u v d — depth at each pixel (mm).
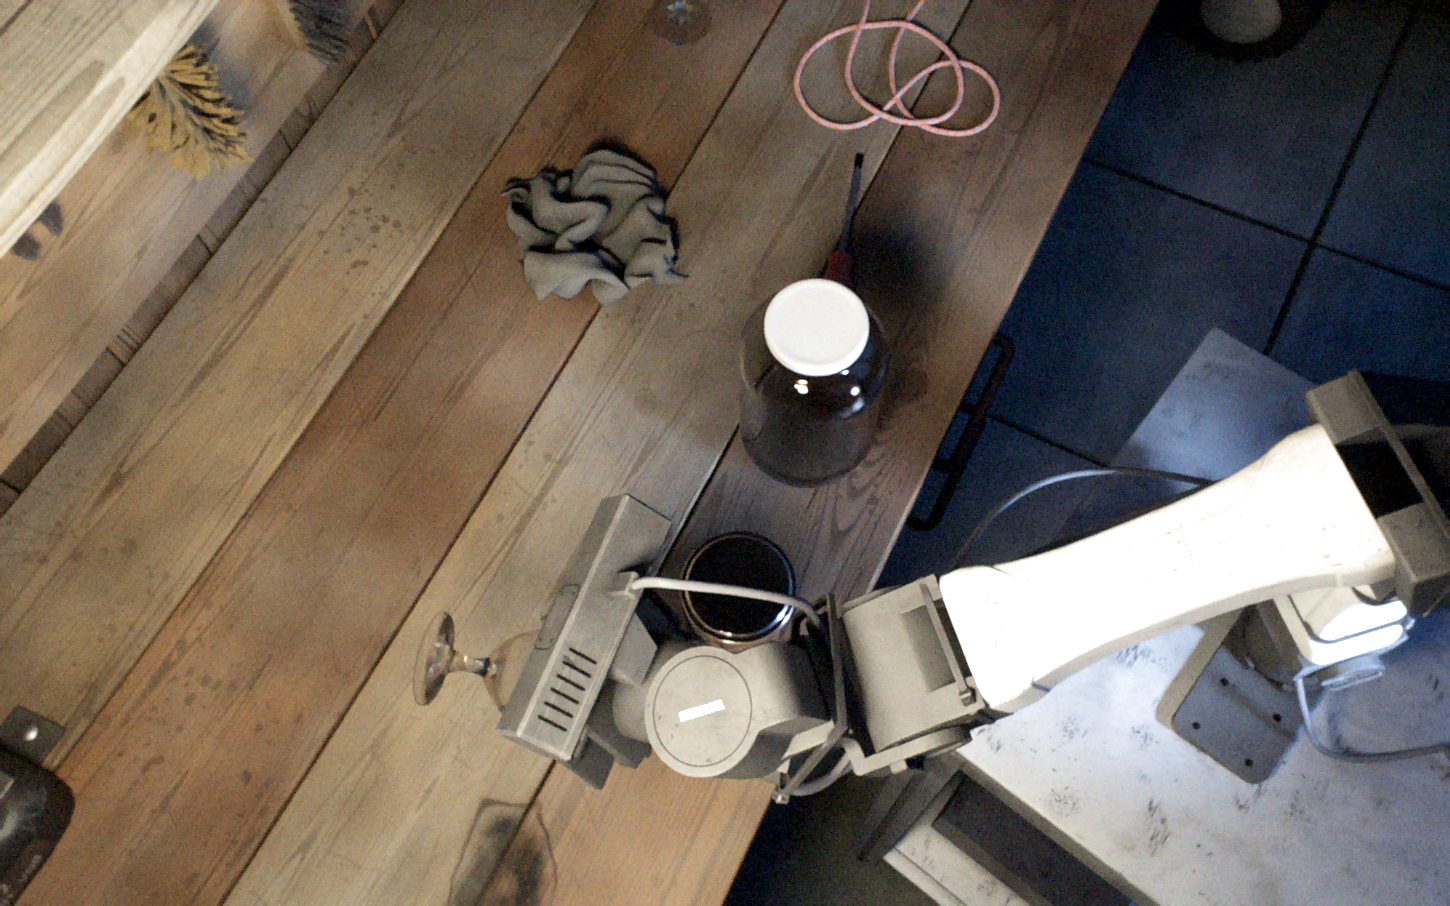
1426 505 546
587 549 628
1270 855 926
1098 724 959
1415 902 916
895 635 624
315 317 1093
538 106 1174
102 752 960
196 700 973
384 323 1091
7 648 989
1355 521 556
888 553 1027
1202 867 922
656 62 1192
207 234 1110
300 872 927
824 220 1129
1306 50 2239
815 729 607
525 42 1200
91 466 1043
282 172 1146
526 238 1088
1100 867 950
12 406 965
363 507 1029
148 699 973
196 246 1103
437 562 1013
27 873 917
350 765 954
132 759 958
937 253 1116
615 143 1159
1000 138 1160
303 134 1172
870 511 1027
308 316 1093
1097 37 1200
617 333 1087
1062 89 1179
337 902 920
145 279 1031
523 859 928
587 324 1093
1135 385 2006
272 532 1021
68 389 1008
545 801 943
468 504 1030
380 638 989
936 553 1904
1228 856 925
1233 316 2051
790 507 1028
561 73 1187
